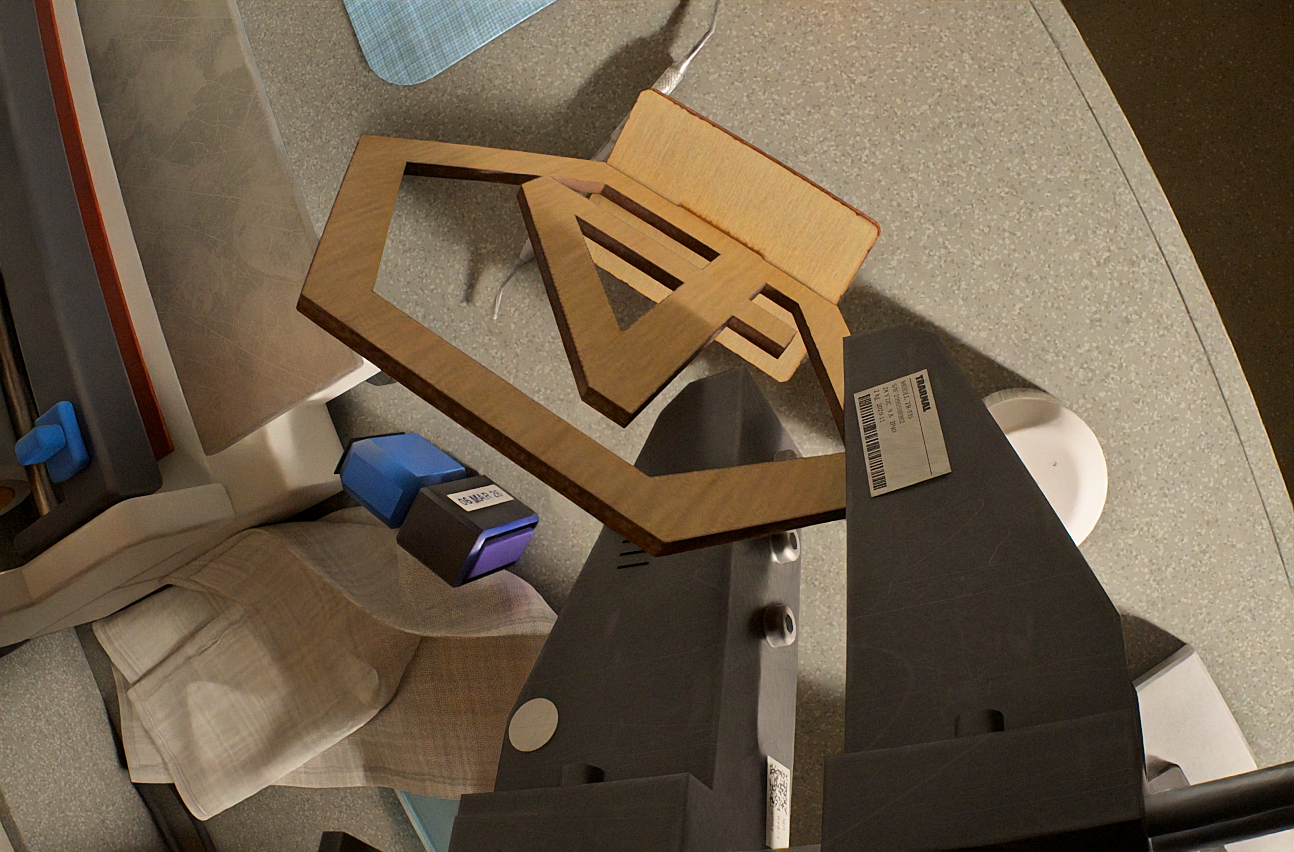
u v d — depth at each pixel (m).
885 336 0.155
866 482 0.140
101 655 0.546
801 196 0.213
